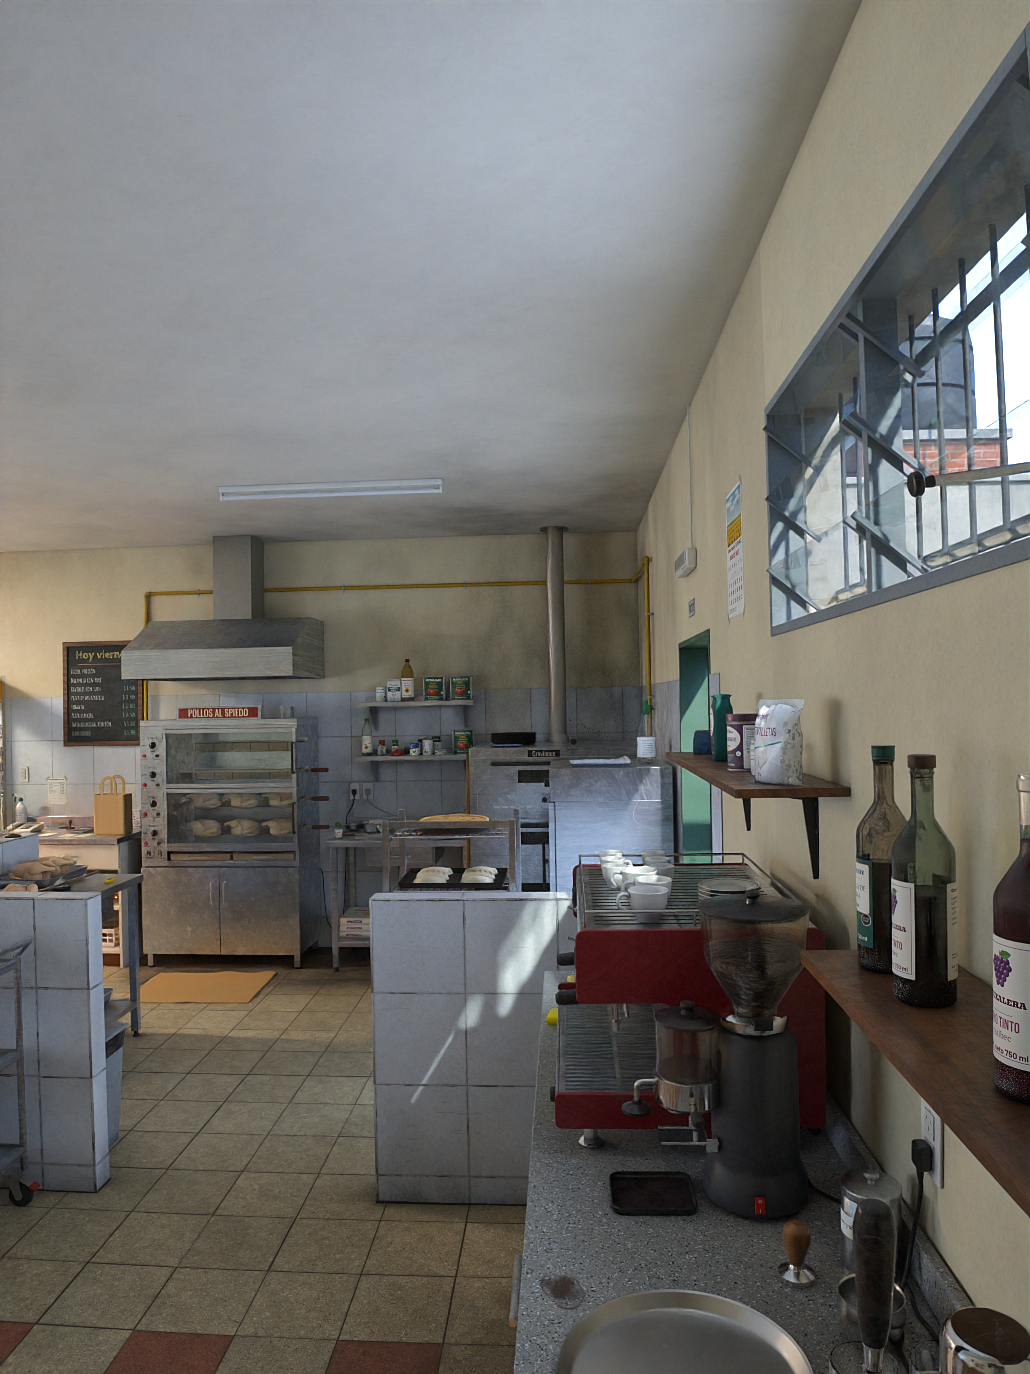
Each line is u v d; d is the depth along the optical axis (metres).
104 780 6.258
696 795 4.191
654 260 2.444
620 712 6.474
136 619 6.697
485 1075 3.156
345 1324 2.524
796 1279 1.322
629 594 6.489
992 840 1.127
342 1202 3.174
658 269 2.497
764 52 1.630
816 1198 1.564
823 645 1.867
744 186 2.082
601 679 6.491
